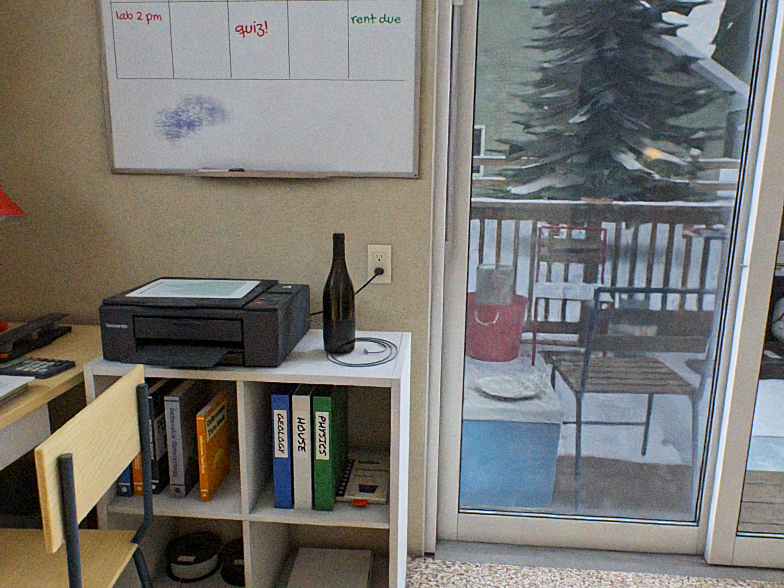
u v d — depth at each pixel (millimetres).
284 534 1805
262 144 1717
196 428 1579
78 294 1868
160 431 1531
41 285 1872
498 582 1834
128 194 1790
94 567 1187
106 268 1843
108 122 1736
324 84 1670
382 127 1681
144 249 1821
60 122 1762
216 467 1553
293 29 1647
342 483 1569
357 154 1702
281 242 1783
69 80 1735
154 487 1532
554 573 1878
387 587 1730
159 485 1534
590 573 1881
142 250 1822
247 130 1713
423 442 1877
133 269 1837
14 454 1251
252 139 1717
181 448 1492
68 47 1716
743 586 1831
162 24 1672
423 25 1628
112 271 1844
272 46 1660
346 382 1358
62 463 902
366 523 1431
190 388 1533
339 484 1566
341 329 1480
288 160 1721
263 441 1558
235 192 1763
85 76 1729
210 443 1507
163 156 1747
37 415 1319
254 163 1730
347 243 1767
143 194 1786
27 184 1809
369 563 1746
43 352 1588
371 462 1682
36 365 1437
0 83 1753
